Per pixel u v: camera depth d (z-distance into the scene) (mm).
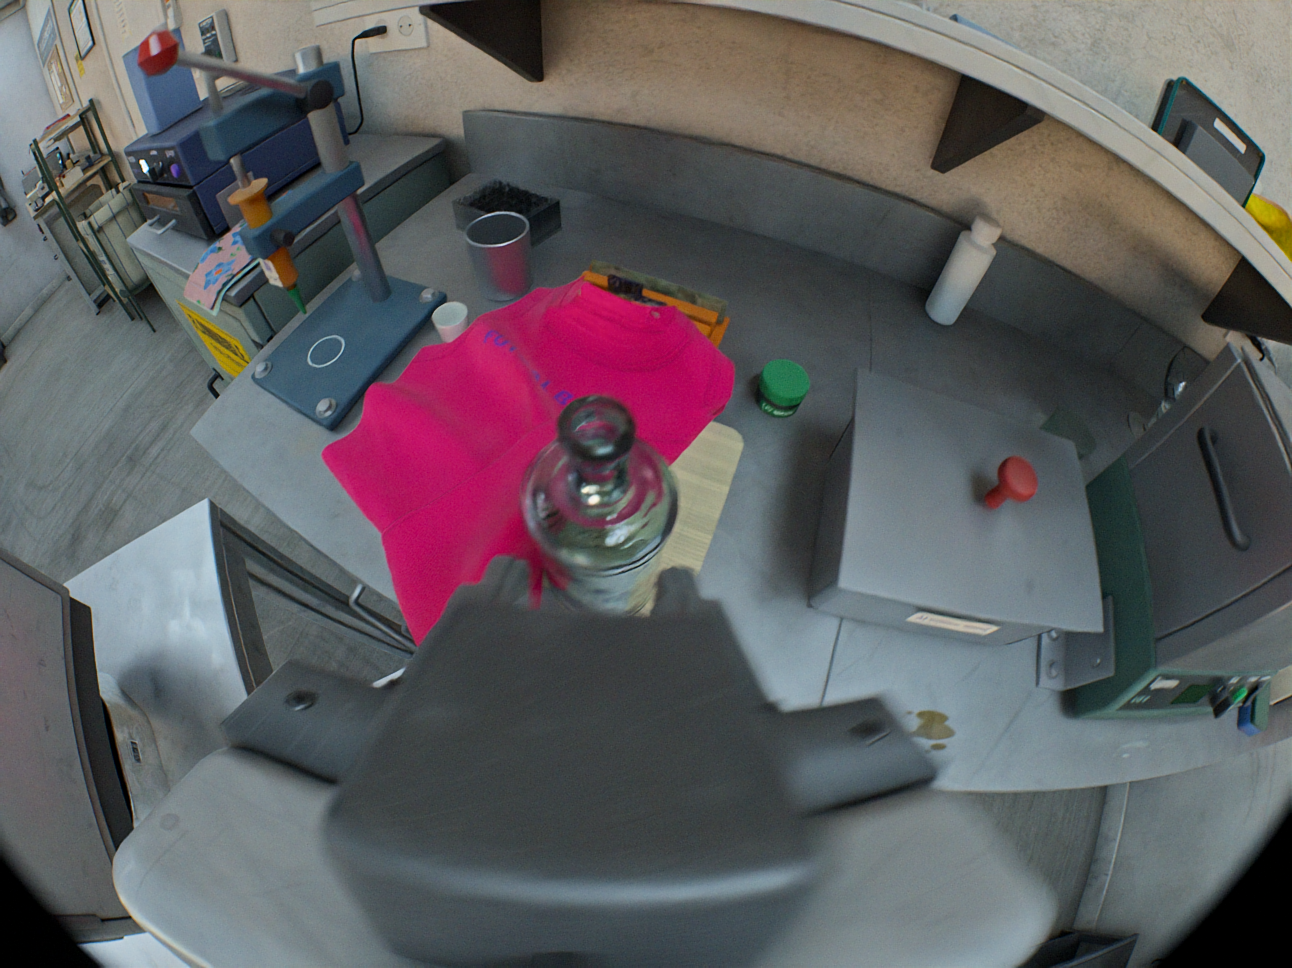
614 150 607
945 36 199
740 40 464
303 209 330
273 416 388
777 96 500
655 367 418
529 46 524
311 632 944
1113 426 413
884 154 494
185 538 269
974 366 471
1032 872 438
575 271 542
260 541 362
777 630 292
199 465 1217
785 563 326
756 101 515
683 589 117
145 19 646
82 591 205
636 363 424
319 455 365
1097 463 377
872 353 475
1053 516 239
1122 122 163
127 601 217
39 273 1773
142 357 1531
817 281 553
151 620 215
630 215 631
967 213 492
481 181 698
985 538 234
